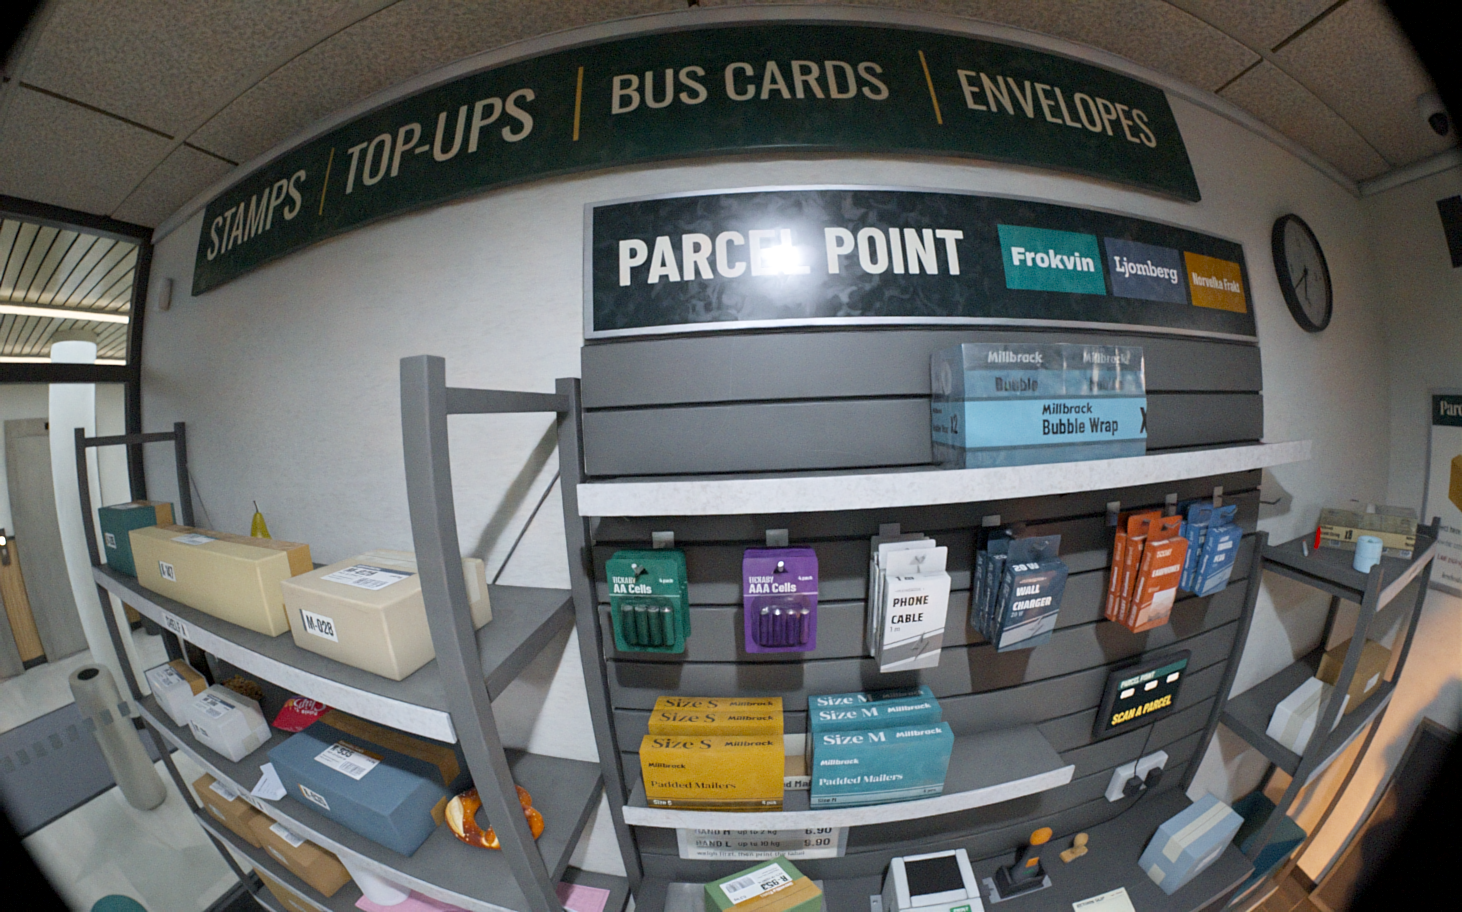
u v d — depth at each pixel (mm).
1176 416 642
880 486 535
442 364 393
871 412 697
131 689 518
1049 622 536
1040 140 623
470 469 781
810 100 658
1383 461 544
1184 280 618
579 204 742
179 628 437
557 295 752
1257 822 520
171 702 529
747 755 582
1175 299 624
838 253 683
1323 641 580
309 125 774
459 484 784
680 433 723
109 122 342
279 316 815
